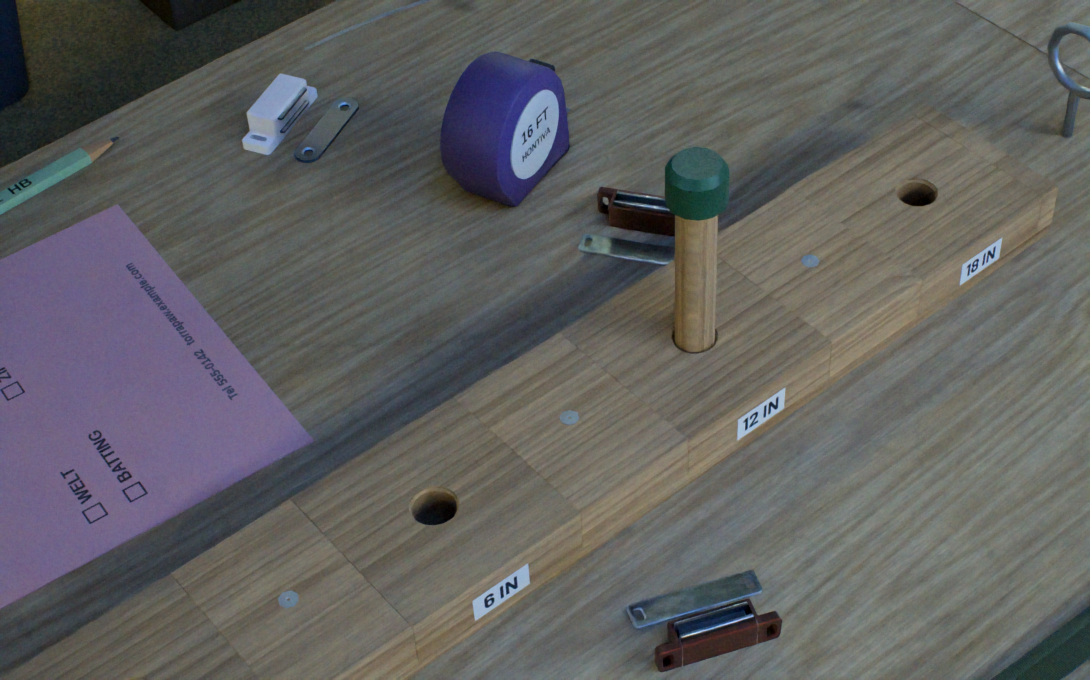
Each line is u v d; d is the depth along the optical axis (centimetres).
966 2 107.9
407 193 97.9
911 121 95.1
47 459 85.5
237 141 101.8
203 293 93.1
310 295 92.6
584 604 78.3
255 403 87.4
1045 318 89.0
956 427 84.3
